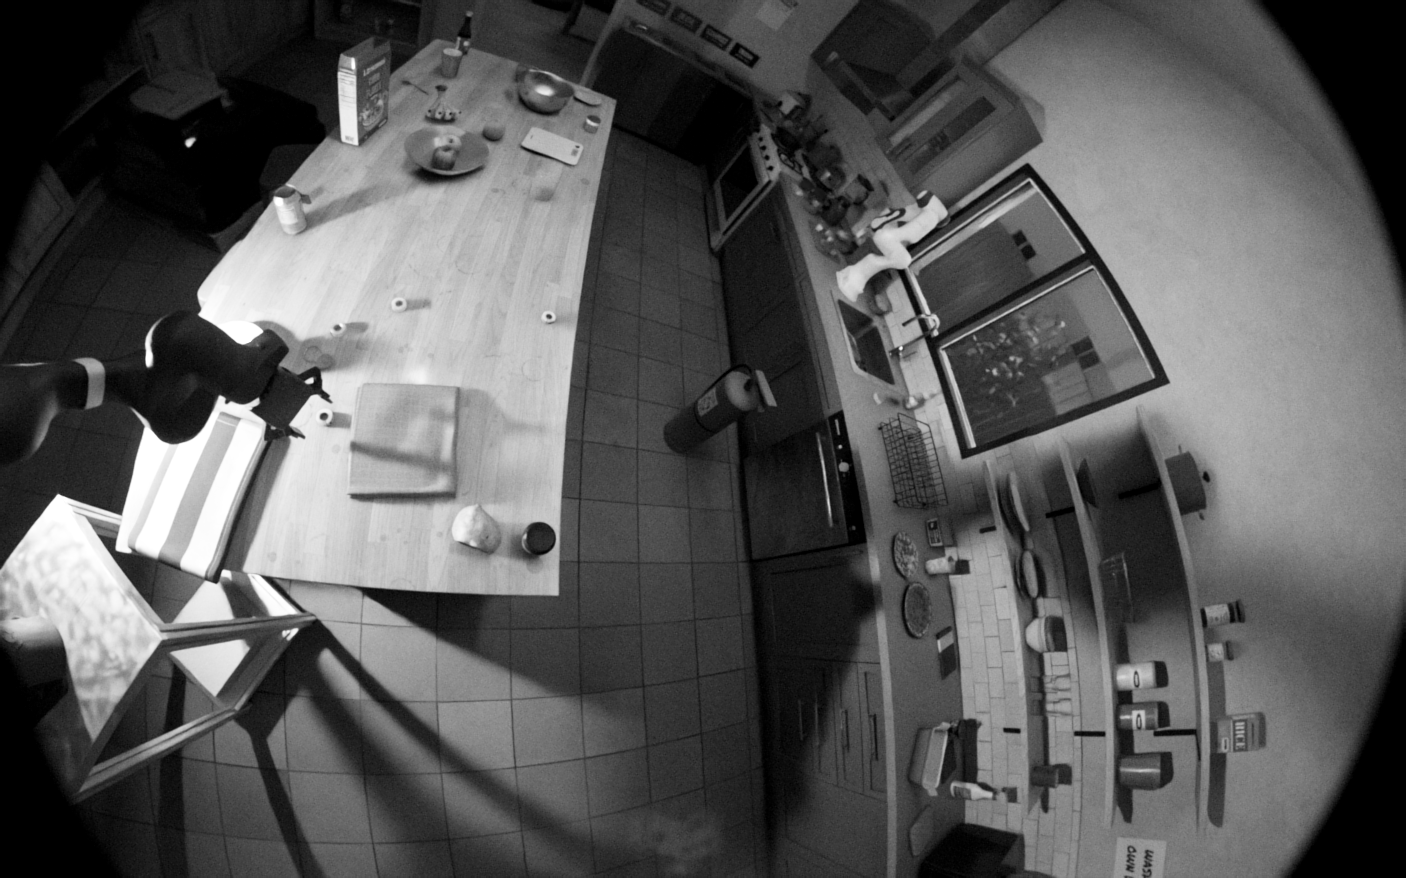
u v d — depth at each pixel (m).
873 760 1.264
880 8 1.860
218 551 0.432
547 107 1.195
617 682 1.605
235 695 0.711
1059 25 1.078
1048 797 1.020
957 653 1.567
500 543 0.739
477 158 0.976
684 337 2.505
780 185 2.312
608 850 1.278
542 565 0.793
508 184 1.048
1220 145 0.630
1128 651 0.965
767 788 1.761
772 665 1.844
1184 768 0.644
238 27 0.848
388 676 1.132
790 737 1.652
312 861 0.685
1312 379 0.490
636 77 2.481
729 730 1.794
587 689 1.526
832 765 1.408
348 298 0.703
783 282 2.186
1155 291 0.988
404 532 0.660
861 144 2.445
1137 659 0.928
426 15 1.729
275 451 0.549
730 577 2.110
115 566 0.302
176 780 0.512
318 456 0.599
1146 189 0.952
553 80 1.222
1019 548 1.385
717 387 1.764
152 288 0.835
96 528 0.311
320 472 0.594
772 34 2.416
